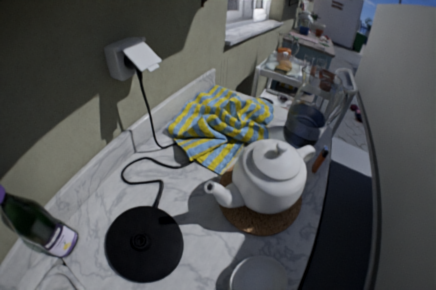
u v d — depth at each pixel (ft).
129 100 1.286
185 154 1.499
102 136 1.170
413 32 1.003
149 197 1.202
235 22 2.939
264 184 0.878
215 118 1.522
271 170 0.877
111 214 1.076
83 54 0.794
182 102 1.850
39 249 0.718
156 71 1.415
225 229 1.071
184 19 1.399
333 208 3.218
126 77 1.029
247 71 3.461
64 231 0.764
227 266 0.902
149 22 1.106
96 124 1.086
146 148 1.526
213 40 1.960
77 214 1.026
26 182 0.664
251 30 2.886
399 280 0.529
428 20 0.638
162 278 0.792
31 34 0.451
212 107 1.791
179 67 1.658
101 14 0.761
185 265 0.895
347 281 2.077
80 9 0.628
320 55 4.654
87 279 0.719
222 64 2.415
